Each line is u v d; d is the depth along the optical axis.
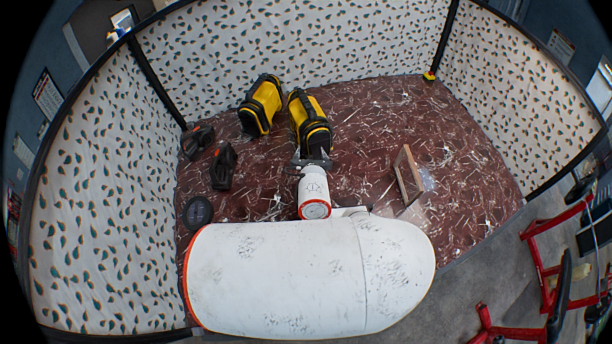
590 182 0.451
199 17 0.598
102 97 0.379
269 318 0.115
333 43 0.973
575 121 0.327
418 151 0.948
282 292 0.119
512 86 0.678
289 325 0.116
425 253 0.147
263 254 0.135
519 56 0.543
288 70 1.062
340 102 1.128
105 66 0.363
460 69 1.036
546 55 0.364
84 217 0.274
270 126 0.985
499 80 0.755
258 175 0.906
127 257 0.420
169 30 0.580
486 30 0.665
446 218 0.773
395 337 1.168
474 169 0.887
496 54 0.694
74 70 0.490
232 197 0.856
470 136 0.999
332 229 0.154
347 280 0.122
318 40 0.932
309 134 0.759
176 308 0.556
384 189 0.854
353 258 0.130
